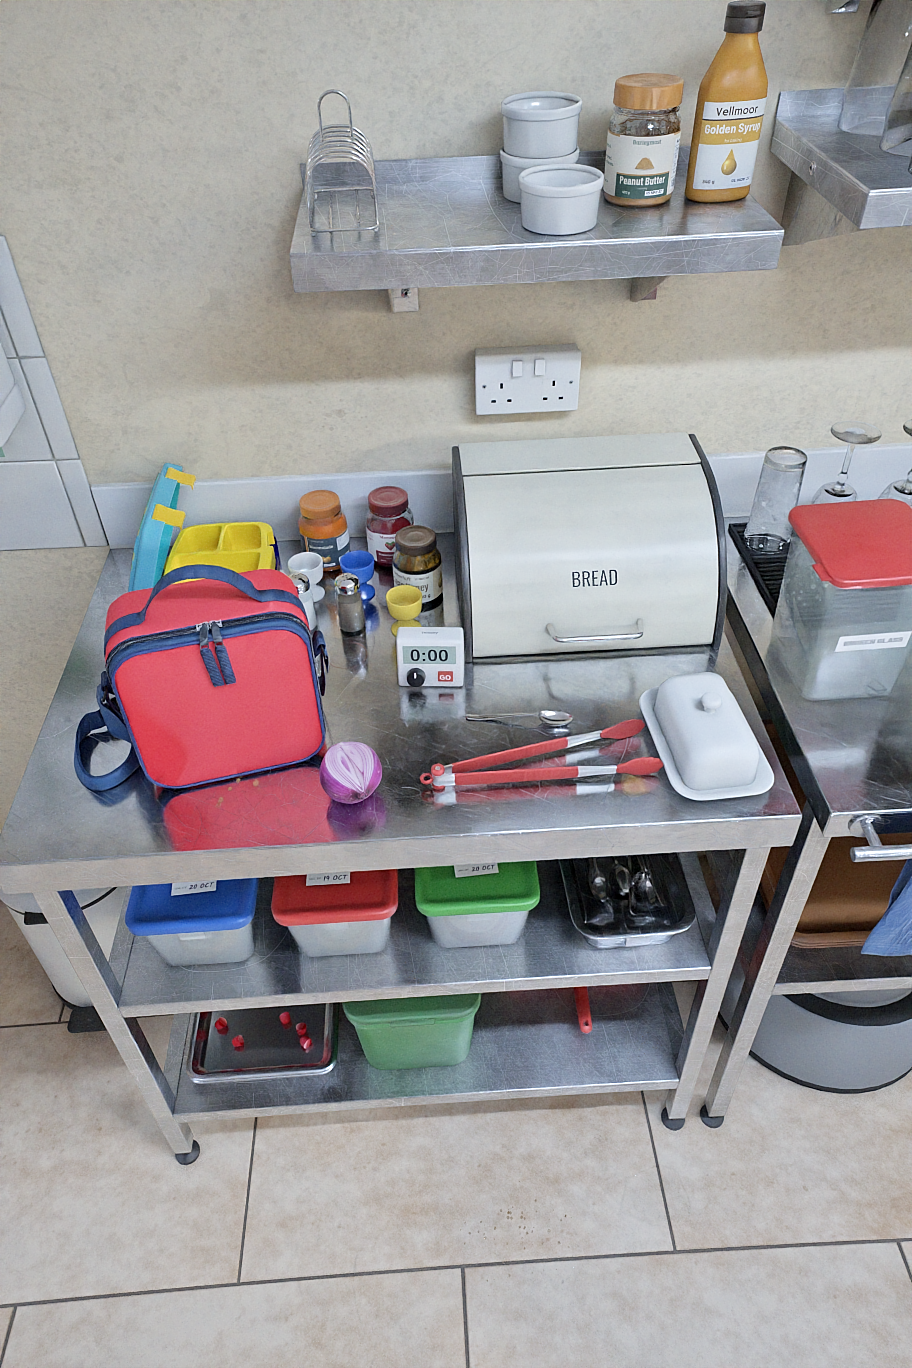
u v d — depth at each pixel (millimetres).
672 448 1301
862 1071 1676
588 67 1096
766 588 1356
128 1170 1656
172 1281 1532
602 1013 1652
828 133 1074
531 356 1284
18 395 1300
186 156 1133
